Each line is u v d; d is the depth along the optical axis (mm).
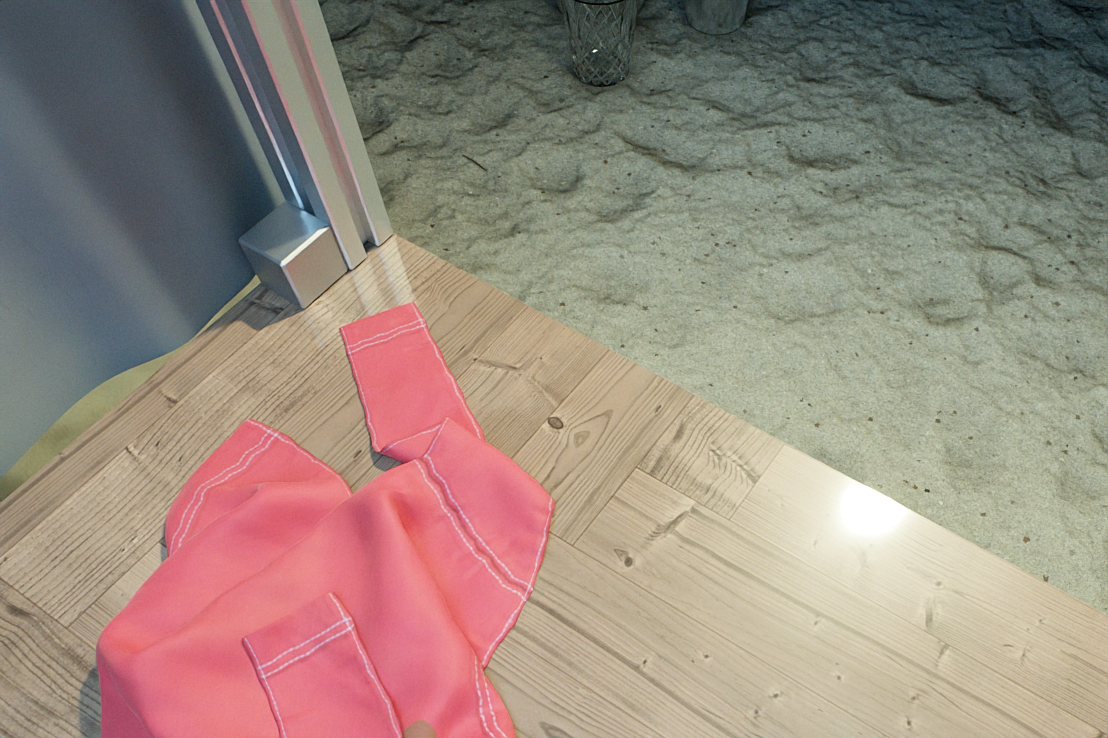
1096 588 1269
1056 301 1515
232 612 383
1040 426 1396
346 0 1865
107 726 378
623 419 464
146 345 467
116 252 419
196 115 427
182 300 465
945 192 1632
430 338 484
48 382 443
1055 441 1384
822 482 448
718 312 1492
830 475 450
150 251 434
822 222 1592
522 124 1698
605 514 438
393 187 1615
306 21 395
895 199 1622
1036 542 1301
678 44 1816
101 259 417
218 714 367
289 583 400
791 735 389
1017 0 1903
